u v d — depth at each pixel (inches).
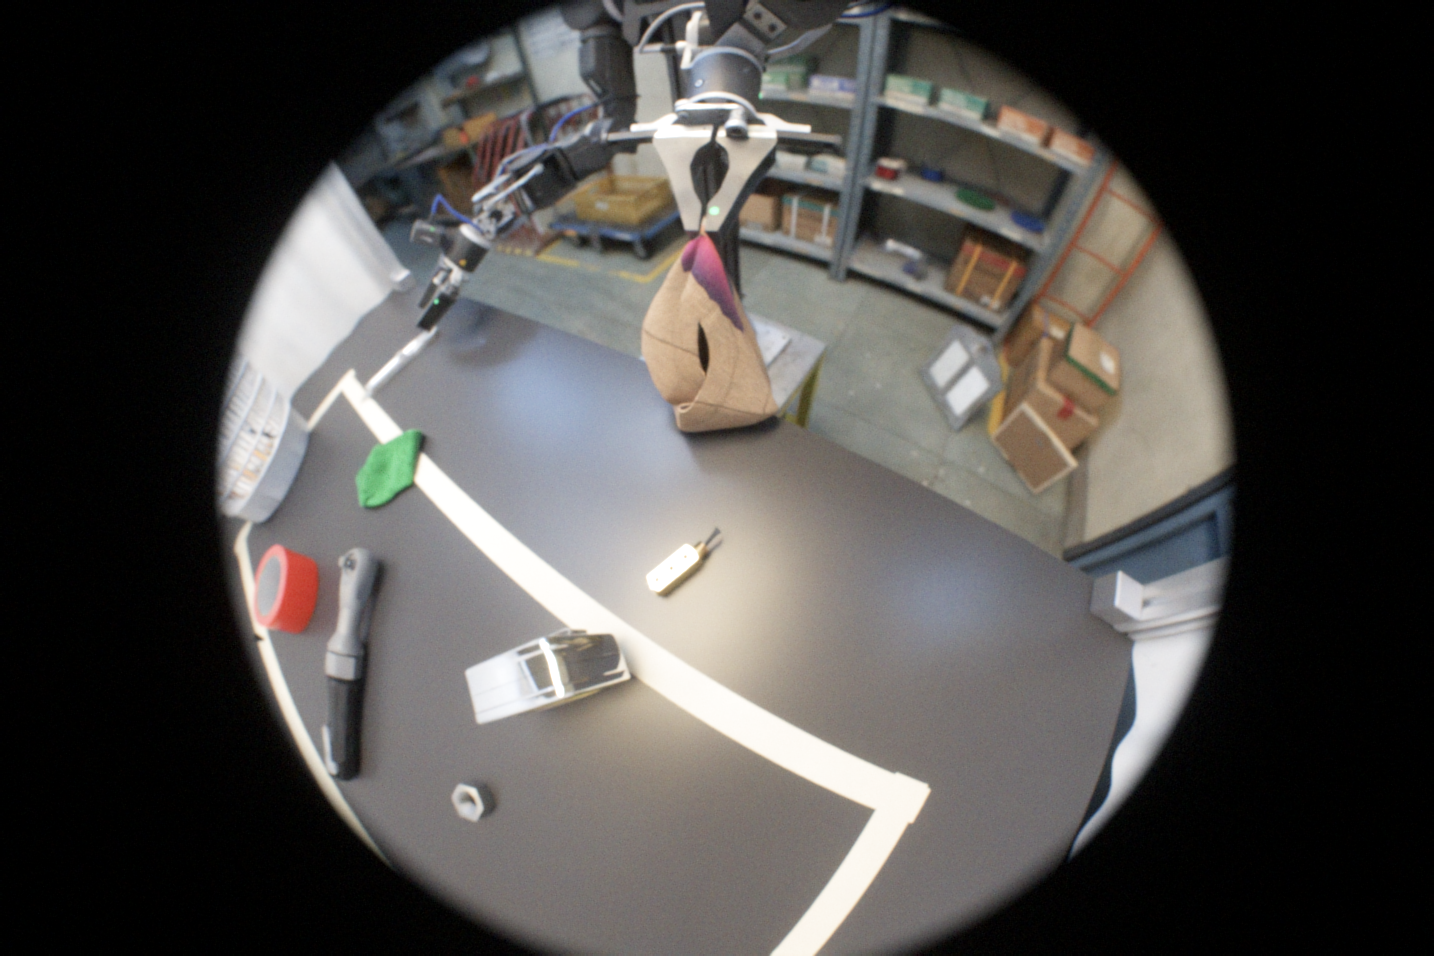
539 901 6.55
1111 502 32.71
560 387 15.31
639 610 10.95
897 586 10.78
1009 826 6.83
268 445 13.26
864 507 12.03
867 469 12.66
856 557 11.30
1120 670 8.36
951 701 9.04
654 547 11.84
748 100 6.97
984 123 29.89
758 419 12.66
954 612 10.23
